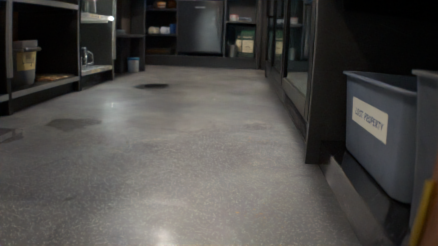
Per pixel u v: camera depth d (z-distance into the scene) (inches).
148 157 29.54
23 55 48.05
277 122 44.44
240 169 27.68
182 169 27.17
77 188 22.49
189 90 69.18
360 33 26.40
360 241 17.01
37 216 18.21
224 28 125.96
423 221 7.56
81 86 64.83
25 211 18.57
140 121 42.18
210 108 51.81
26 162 26.37
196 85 77.05
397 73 26.93
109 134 35.94
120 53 98.28
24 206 19.15
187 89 70.46
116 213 19.60
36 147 30.32
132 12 102.83
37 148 30.06
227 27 137.88
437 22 24.89
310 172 27.44
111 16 77.72
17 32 61.53
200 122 42.87
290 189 24.11
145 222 18.85
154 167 27.30
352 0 25.12
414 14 24.93
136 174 25.67
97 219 18.71
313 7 27.96
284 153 32.07
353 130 24.13
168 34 128.47
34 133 34.82
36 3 46.03
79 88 64.02
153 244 16.75
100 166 26.81
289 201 22.22
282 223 19.38
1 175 23.23
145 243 16.78
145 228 18.21
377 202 17.06
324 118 28.28
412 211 13.78
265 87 78.24
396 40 26.28
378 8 25.09
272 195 23.08
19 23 61.27
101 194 21.92
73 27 60.91
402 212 15.85
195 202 21.66
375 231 15.14
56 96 57.70
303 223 19.39
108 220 18.72
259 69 129.10
